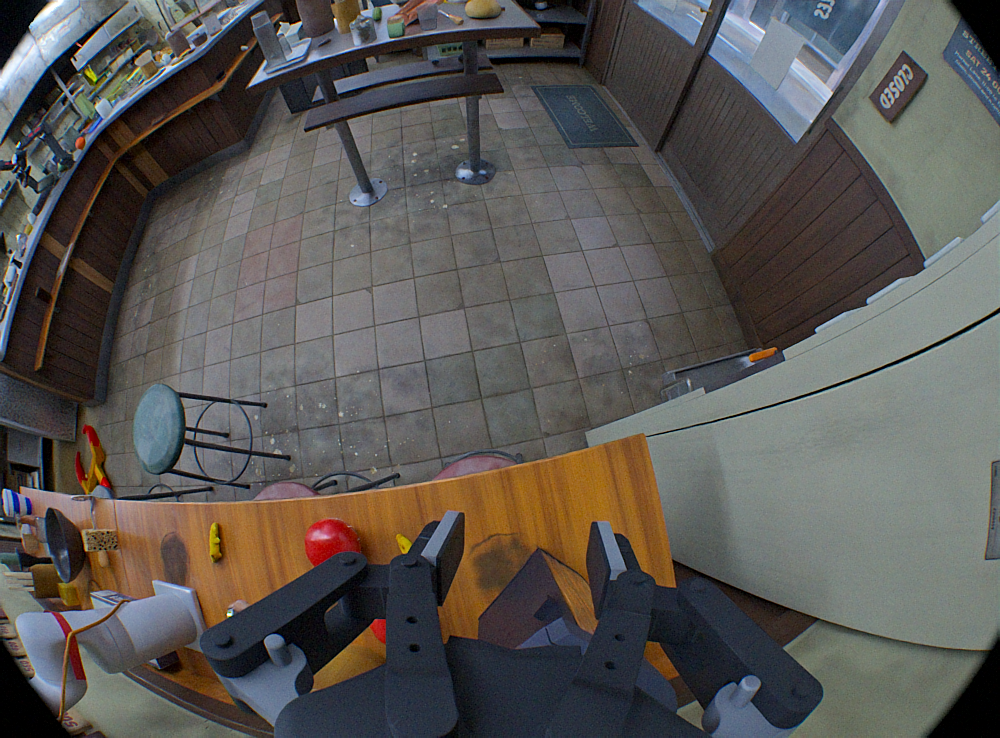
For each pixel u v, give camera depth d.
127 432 1.212
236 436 1.262
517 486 0.391
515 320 1.457
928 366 0.128
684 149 1.614
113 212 1.303
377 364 1.385
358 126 1.880
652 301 1.502
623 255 1.578
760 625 0.296
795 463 0.303
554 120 1.896
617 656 0.050
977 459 0.066
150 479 1.150
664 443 0.644
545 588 0.254
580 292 1.504
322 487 1.076
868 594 0.156
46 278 0.740
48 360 0.776
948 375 0.106
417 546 0.108
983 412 0.066
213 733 0.138
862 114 0.495
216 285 1.498
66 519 0.255
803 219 0.947
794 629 0.233
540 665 0.054
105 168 1.114
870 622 0.137
